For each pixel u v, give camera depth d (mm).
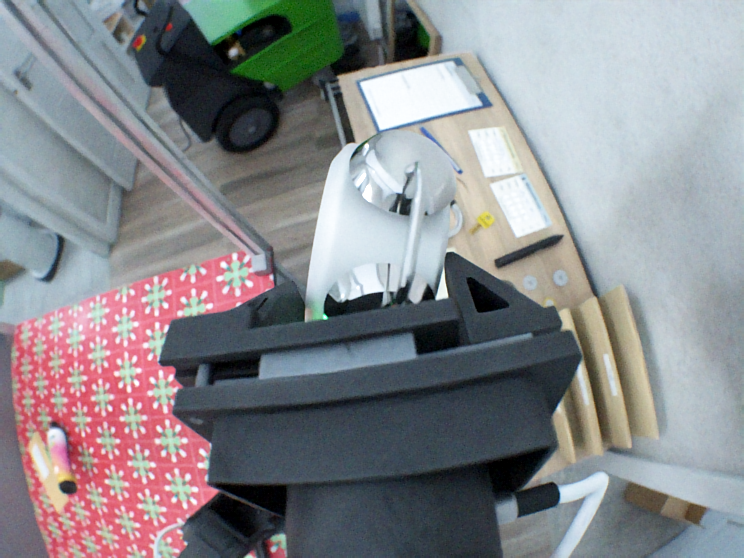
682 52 199
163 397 610
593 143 436
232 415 84
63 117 1146
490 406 74
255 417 83
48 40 152
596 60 347
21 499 518
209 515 370
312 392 81
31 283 1717
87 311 692
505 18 524
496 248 568
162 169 364
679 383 334
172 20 960
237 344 95
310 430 78
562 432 444
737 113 162
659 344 379
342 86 710
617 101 344
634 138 340
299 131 1680
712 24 138
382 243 137
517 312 115
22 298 1701
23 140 967
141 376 628
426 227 139
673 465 327
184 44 991
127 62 1710
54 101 1078
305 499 73
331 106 1703
